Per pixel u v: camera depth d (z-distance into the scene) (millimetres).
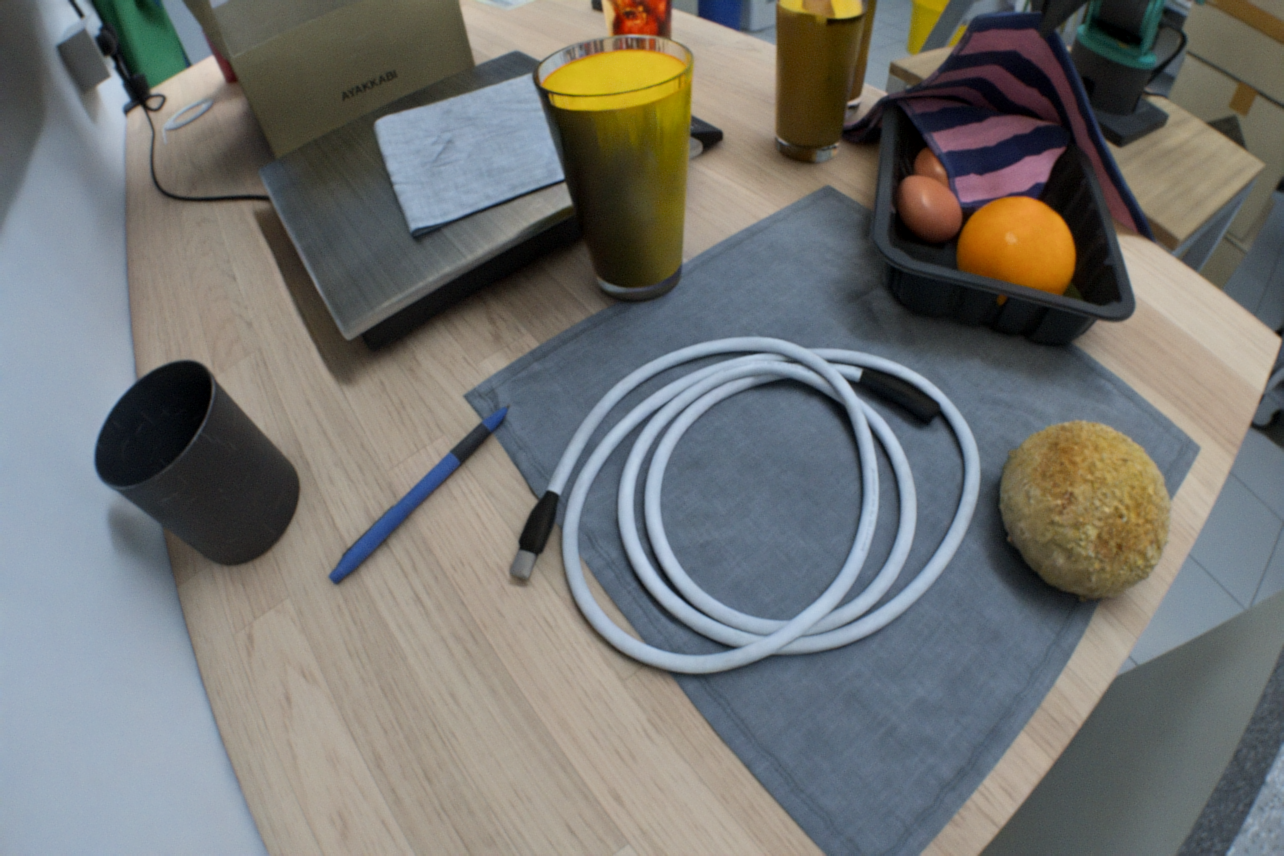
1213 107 989
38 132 407
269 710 275
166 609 300
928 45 1556
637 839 236
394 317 394
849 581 284
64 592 215
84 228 454
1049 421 337
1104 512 246
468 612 302
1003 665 262
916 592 280
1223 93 950
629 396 370
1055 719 244
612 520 325
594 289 428
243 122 689
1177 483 304
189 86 839
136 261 528
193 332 448
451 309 429
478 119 496
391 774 256
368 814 245
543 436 359
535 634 293
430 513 336
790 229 451
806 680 270
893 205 408
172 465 251
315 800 249
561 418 365
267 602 310
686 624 286
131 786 184
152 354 439
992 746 242
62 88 522
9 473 213
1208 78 960
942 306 370
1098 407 339
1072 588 259
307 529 335
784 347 363
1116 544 243
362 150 497
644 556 305
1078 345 370
